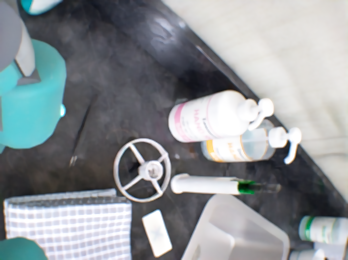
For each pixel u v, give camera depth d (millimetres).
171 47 486
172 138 541
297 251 714
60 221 343
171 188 528
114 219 385
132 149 493
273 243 727
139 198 490
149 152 511
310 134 556
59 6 440
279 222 698
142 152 503
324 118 494
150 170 480
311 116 508
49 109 81
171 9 441
